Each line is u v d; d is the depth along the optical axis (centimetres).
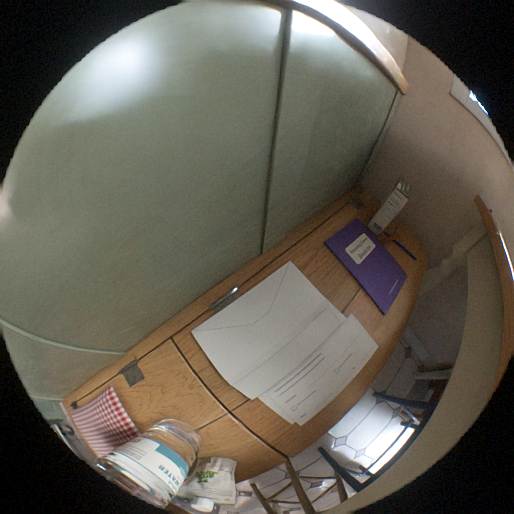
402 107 20.2
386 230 39.0
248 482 25.5
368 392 52.8
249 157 13.5
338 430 43.6
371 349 24.3
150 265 14.5
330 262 32.9
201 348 24.0
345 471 16.2
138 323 19.3
